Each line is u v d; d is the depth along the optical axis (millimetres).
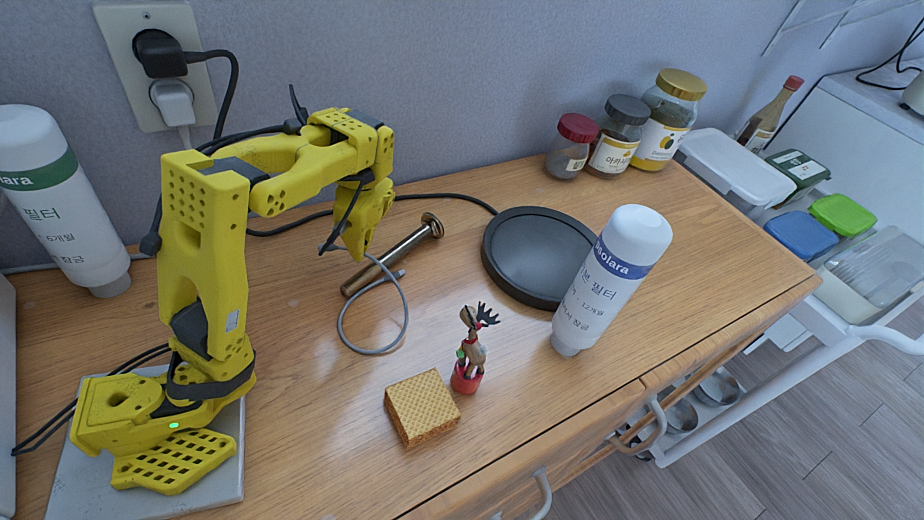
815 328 776
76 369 429
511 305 572
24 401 403
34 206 374
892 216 1180
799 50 1061
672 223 745
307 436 425
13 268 479
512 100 700
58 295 476
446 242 626
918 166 1111
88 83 411
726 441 1395
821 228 871
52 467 374
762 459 1375
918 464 1459
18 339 438
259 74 481
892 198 1170
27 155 345
